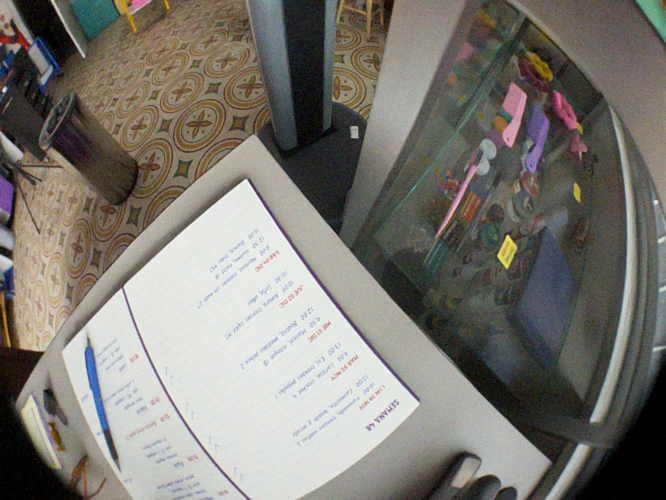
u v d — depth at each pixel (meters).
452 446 0.101
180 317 0.141
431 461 0.097
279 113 0.665
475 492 0.051
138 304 0.140
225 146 1.150
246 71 1.408
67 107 0.519
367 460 0.104
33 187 0.971
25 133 0.725
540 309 0.192
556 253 0.223
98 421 0.074
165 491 0.059
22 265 0.648
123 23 2.129
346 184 0.800
